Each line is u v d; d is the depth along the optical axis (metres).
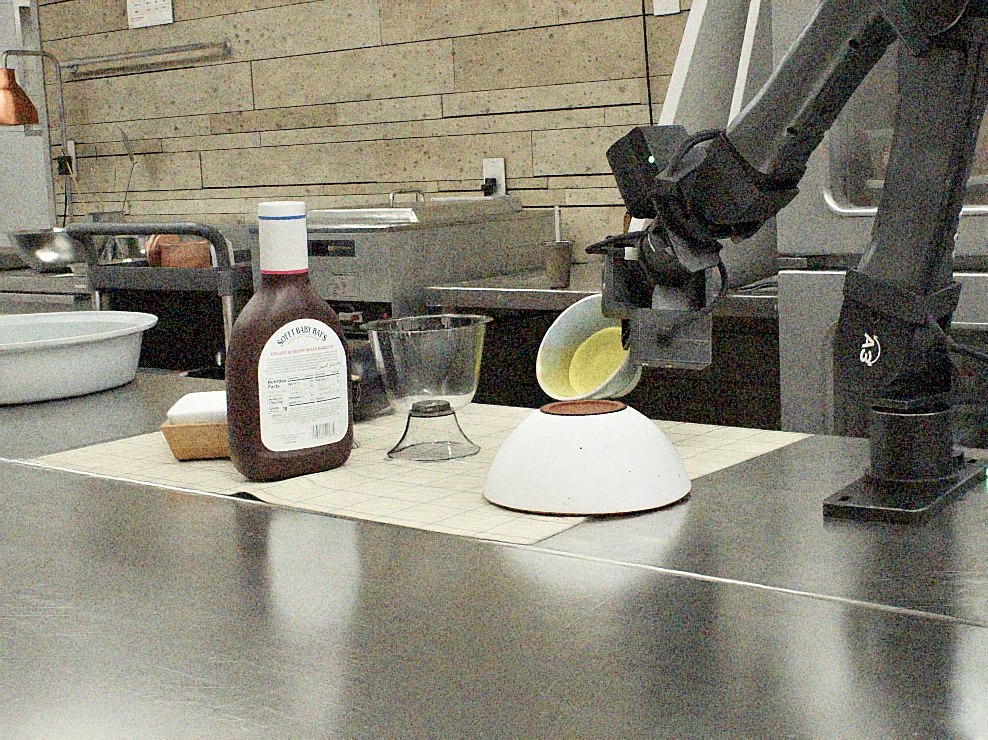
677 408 3.542
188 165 4.565
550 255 2.974
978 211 2.134
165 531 1.142
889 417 1.118
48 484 1.336
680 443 1.375
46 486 1.328
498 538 1.068
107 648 0.868
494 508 1.159
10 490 1.319
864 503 1.078
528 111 3.712
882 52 1.136
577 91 3.601
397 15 3.936
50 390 1.819
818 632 0.835
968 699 0.726
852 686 0.750
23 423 1.672
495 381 3.422
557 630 0.861
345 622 0.895
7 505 1.259
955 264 2.240
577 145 3.624
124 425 1.626
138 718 0.755
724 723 0.711
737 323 3.405
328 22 4.101
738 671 0.780
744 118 1.190
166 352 4.766
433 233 3.249
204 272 3.508
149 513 1.204
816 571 0.952
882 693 0.739
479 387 3.380
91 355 1.845
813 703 0.730
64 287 3.984
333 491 1.246
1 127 5.944
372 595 0.947
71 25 4.849
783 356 2.373
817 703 0.730
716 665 0.790
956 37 1.031
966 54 1.037
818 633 0.833
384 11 3.963
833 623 0.849
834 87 1.141
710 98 2.796
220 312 4.279
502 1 3.707
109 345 1.867
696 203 1.250
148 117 4.656
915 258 1.091
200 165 4.532
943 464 1.120
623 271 1.379
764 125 1.176
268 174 4.346
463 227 3.324
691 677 0.774
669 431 1.435
